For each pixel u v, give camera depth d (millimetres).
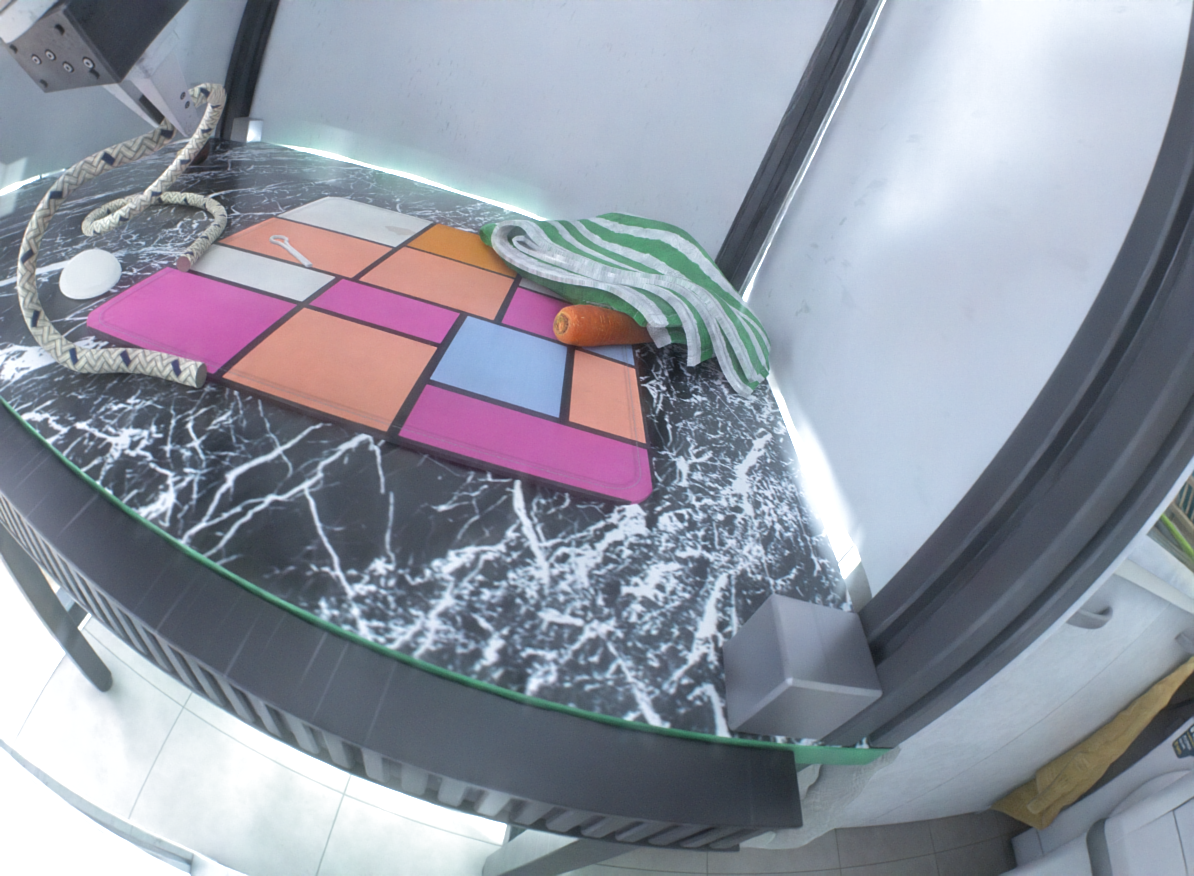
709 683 159
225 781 475
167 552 110
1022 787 703
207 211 299
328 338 229
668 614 179
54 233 180
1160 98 97
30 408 100
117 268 187
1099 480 87
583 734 130
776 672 134
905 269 287
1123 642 402
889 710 135
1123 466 82
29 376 108
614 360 338
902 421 256
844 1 420
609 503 219
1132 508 90
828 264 413
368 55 513
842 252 389
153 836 220
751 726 141
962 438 212
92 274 170
